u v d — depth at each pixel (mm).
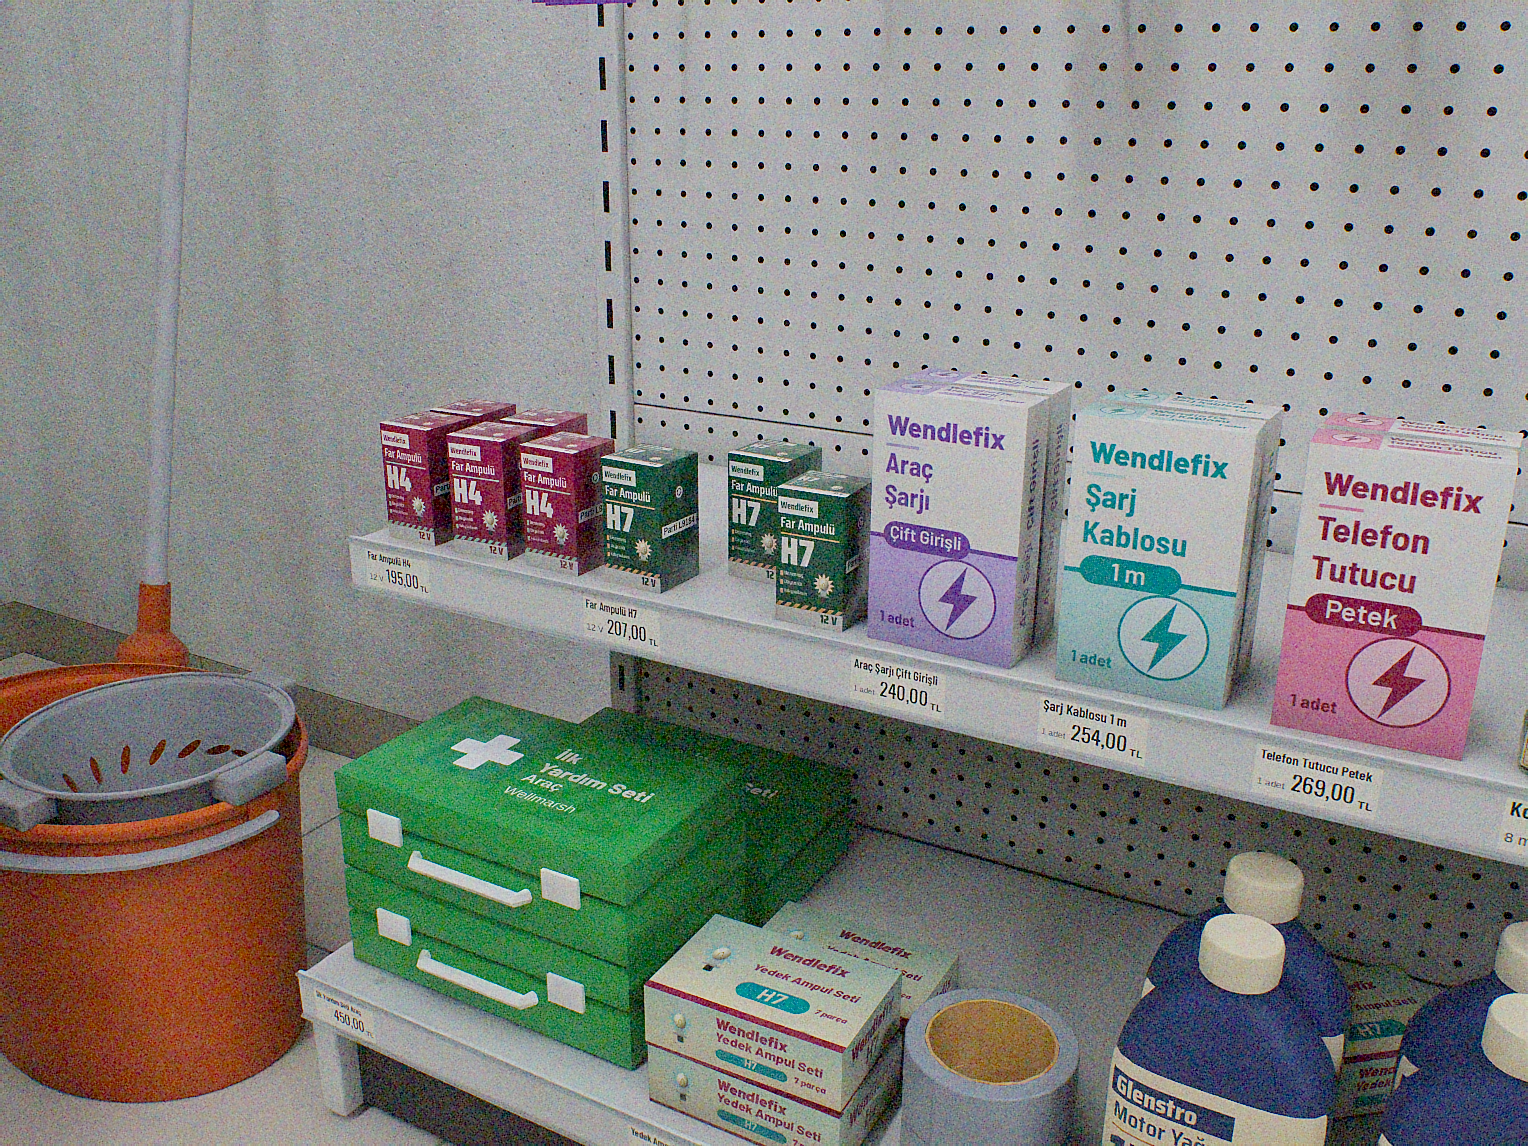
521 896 915
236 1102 1093
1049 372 1033
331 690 1644
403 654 1562
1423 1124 645
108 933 1022
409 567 969
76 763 1126
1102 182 973
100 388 1701
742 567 921
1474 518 638
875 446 784
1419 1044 710
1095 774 1111
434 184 1342
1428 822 667
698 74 1106
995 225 1021
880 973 881
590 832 907
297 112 1405
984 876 1162
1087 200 982
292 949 1133
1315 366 937
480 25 1261
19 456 1832
